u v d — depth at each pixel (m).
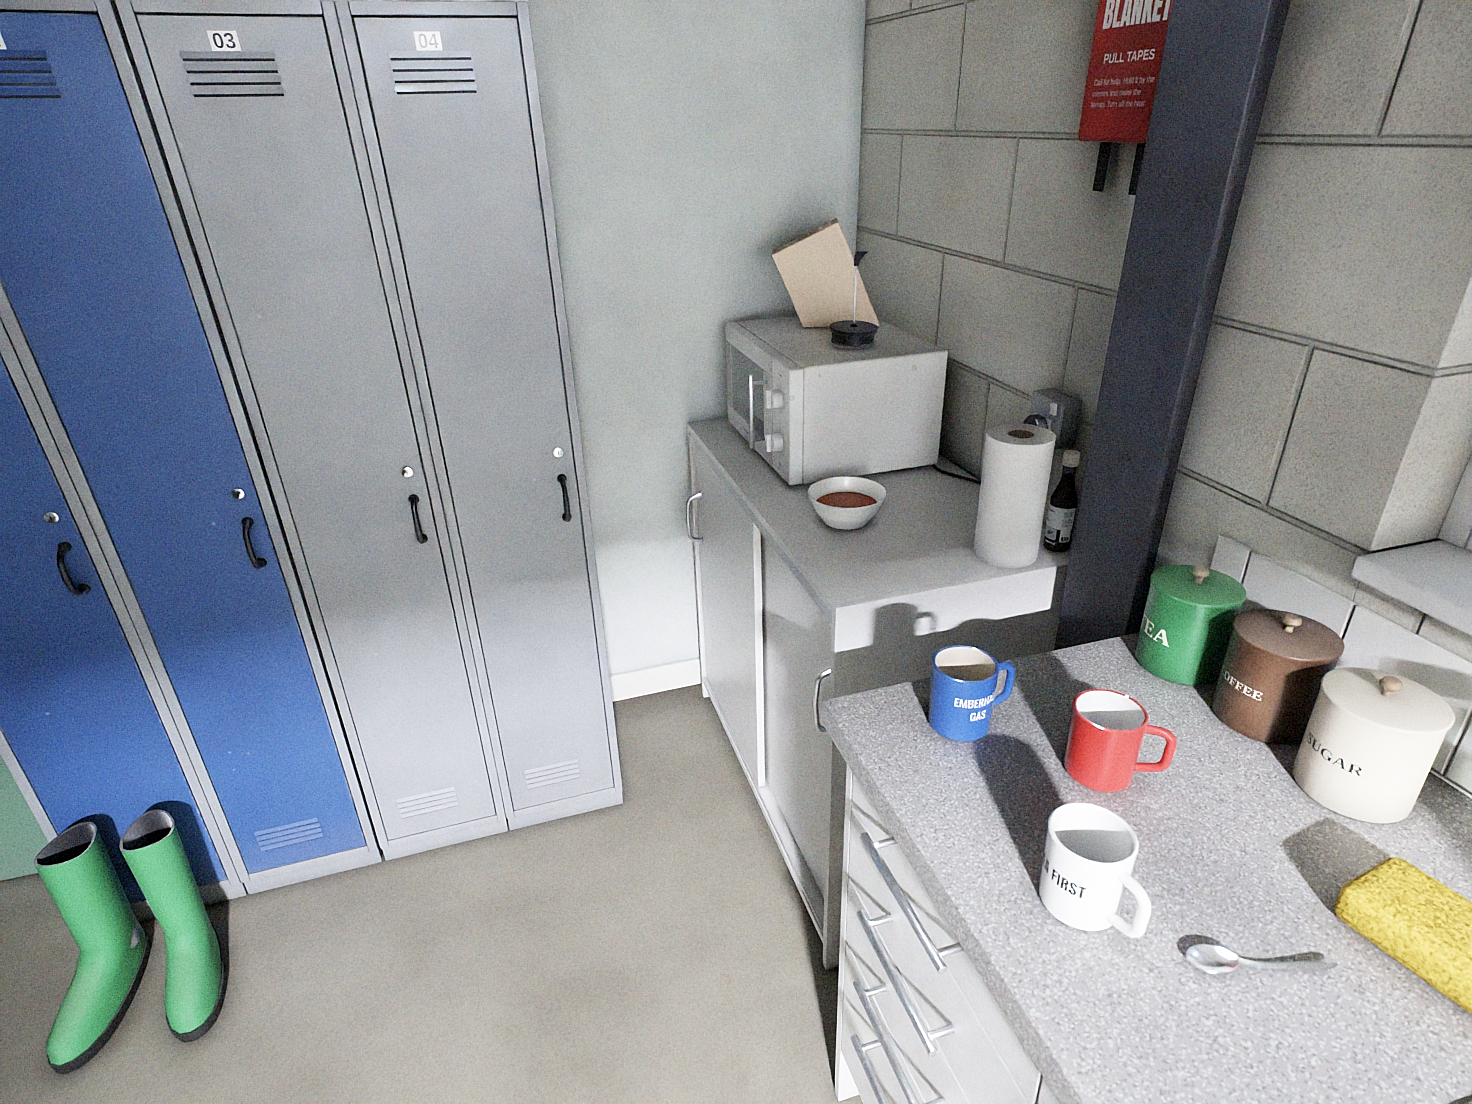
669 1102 1.580
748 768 2.243
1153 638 1.173
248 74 1.359
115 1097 1.636
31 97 1.301
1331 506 1.077
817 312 1.973
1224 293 1.177
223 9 1.318
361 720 1.911
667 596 2.548
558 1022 1.723
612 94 1.928
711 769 2.356
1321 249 1.039
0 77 1.282
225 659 1.760
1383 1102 0.692
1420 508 1.031
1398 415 0.983
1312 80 1.020
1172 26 1.075
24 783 1.754
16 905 2.044
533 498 1.799
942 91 1.752
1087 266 1.423
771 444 1.813
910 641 1.470
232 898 2.029
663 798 2.264
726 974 1.803
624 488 2.355
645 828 2.172
